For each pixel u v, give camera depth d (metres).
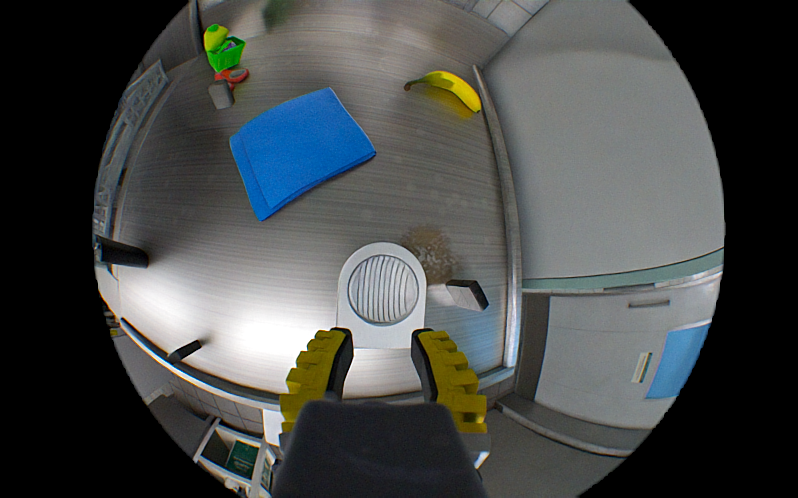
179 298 0.119
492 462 0.489
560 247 0.238
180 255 0.132
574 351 0.855
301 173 0.199
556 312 1.100
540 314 1.233
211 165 0.166
